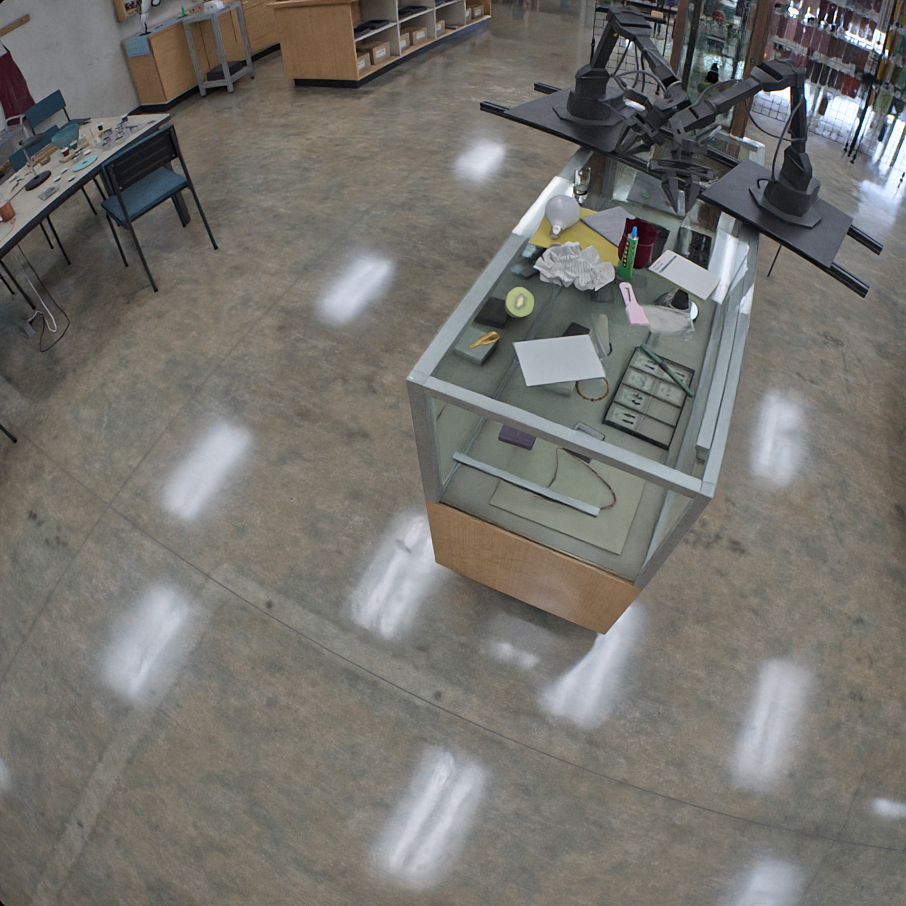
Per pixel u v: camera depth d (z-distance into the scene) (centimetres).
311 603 171.3
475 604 170.7
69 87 336.5
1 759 131.3
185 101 432.1
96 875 114.1
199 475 197.6
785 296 247.6
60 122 349.7
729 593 168.6
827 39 282.1
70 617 165.2
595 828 131.2
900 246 285.9
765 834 123.4
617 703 151.9
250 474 197.4
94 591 171.3
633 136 110.1
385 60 412.2
